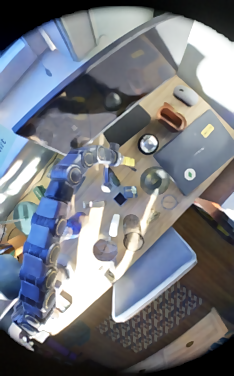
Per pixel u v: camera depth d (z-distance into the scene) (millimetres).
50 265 301
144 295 587
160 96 658
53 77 411
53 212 302
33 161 637
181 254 602
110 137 669
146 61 369
